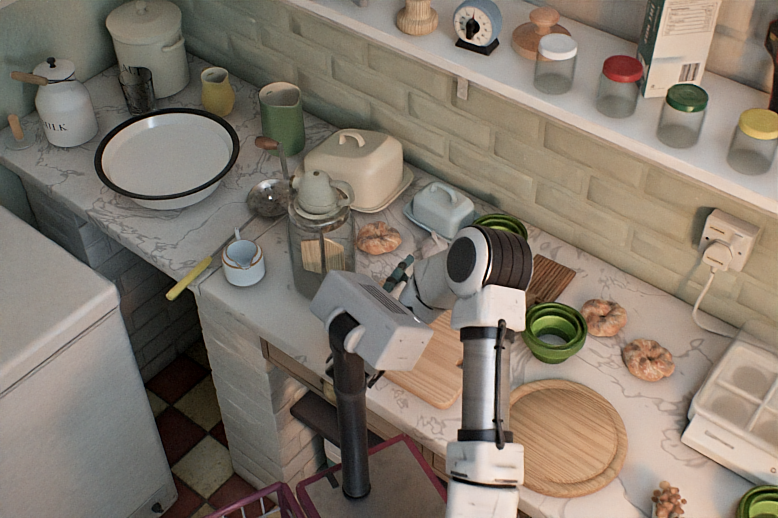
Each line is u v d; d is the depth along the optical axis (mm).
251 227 2034
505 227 1956
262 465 2433
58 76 2131
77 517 2190
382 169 2018
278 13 2183
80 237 2348
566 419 1653
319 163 2063
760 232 1668
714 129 1437
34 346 1830
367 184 2016
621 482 1587
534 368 1758
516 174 1978
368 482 1557
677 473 1598
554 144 1862
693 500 1562
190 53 2516
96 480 2184
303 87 2281
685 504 1557
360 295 1286
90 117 2228
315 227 1743
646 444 1639
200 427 2722
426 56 1604
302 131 2183
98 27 2389
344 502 1566
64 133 2206
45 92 2155
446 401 1683
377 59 2054
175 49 2310
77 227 2326
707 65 1549
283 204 2074
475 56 1583
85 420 2056
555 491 1555
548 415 1659
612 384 1730
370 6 1699
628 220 1852
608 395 1713
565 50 1460
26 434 1926
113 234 2054
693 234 1768
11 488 1963
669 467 1606
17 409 1872
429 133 2081
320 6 1706
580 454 1603
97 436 2114
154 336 2761
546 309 1775
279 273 1937
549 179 1925
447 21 1661
